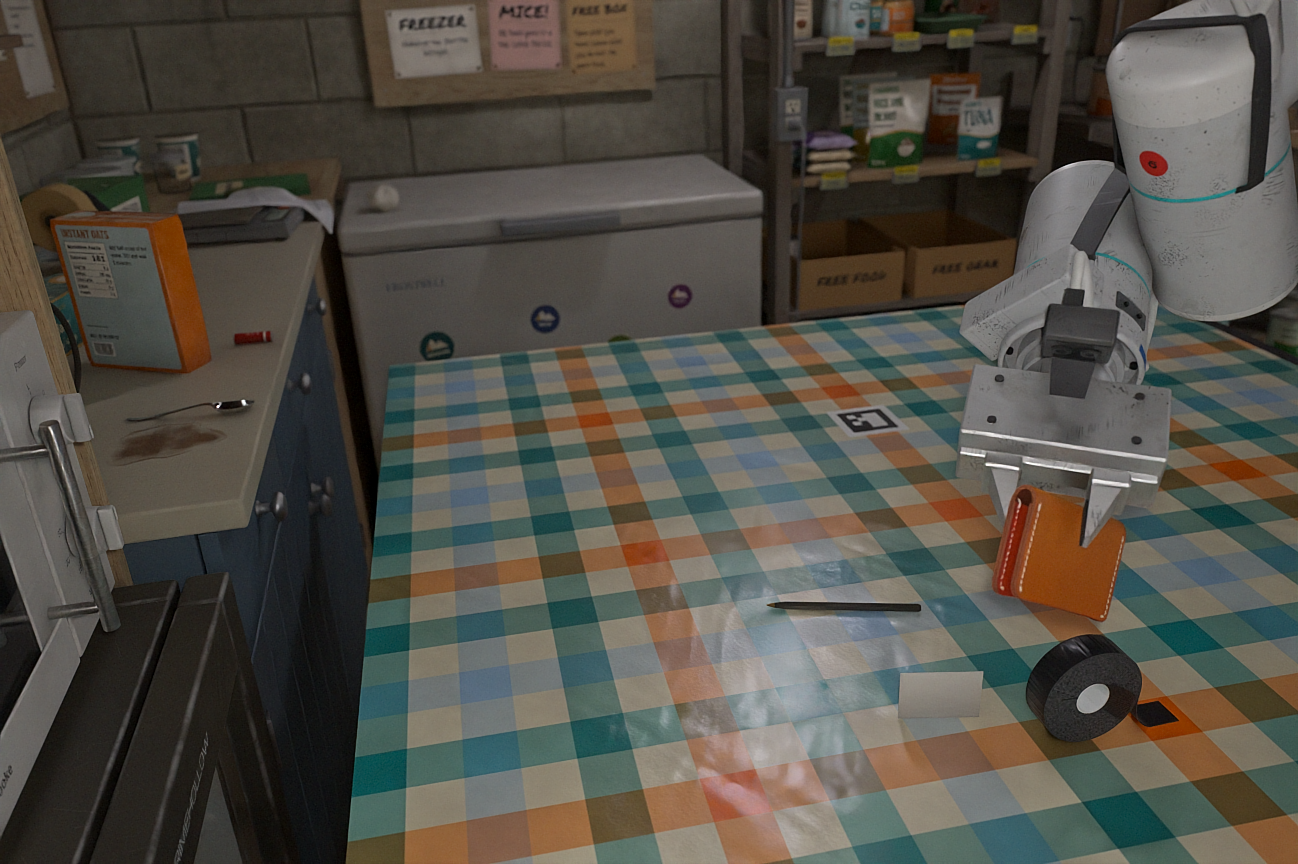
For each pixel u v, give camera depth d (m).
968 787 0.771
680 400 1.459
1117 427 0.662
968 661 0.906
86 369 1.300
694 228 2.348
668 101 2.825
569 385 1.527
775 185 2.498
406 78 2.621
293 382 1.529
